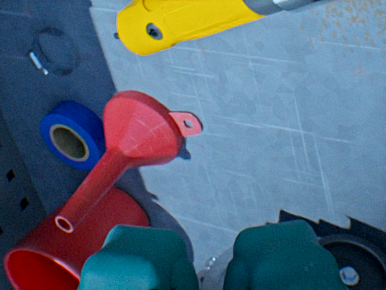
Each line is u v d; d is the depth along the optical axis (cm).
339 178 52.5
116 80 58.8
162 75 55.8
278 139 53.4
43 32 58.7
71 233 61.3
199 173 60.1
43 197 74.6
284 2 39.5
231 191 59.3
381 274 50.9
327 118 50.0
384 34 44.1
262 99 52.0
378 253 51.4
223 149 57.0
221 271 51.7
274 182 56.2
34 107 66.6
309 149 52.4
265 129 53.5
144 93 57.9
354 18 44.4
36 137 69.2
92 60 58.9
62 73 60.6
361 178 51.5
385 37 44.2
